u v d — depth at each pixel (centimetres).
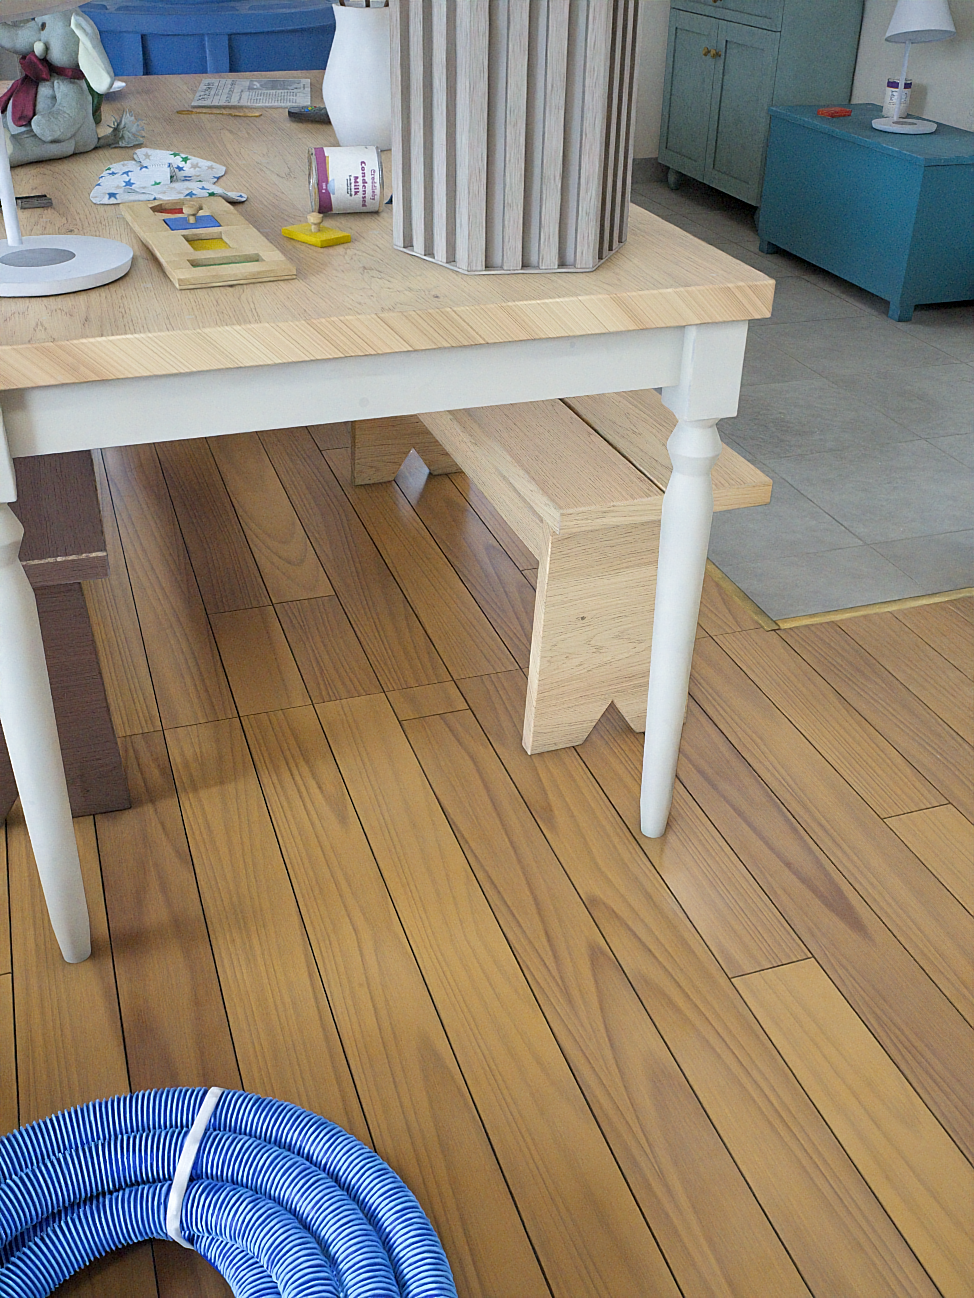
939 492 272.7
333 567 239.4
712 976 153.5
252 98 223.2
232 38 260.1
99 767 173.3
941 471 282.2
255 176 172.2
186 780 184.0
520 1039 144.8
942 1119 136.4
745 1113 136.7
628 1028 146.4
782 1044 144.8
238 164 178.7
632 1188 128.7
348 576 236.5
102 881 166.0
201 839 173.1
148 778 184.2
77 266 127.5
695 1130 134.8
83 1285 118.9
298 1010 147.8
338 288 128.4
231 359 119.2
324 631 219.7
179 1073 139.9
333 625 221.5
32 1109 135.4
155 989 150.1
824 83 436.3
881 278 375.7
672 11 484.2
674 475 147.9
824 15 424.2
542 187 129.8
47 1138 116.0
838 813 180.1
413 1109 136.4
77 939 151.3
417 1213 110.6
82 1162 113.8
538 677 183.6
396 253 140.1
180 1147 115.7
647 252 142.3
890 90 397.1
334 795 181.6
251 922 159.8
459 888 165.8
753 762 190.0
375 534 251.2
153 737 192.7
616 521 161.2
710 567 241.3
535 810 179.6
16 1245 113.5
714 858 171.6
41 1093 137.2
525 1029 146.0
